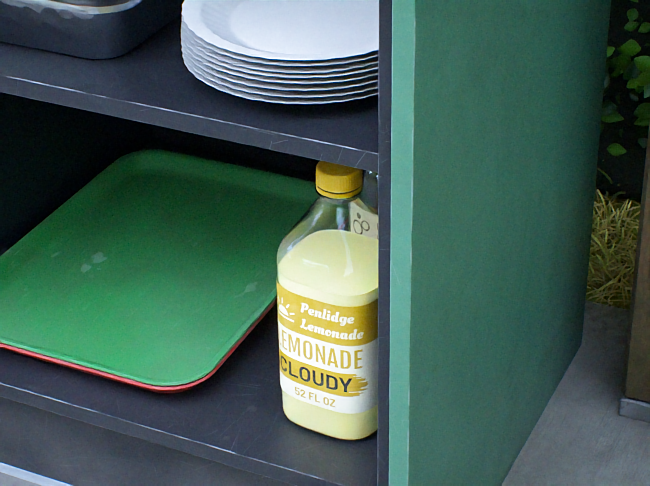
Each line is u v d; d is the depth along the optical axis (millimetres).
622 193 2145
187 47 1351
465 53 1266
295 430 1509
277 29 1367
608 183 2206
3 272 1728
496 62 1348
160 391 1554
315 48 1333
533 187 1548
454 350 1418
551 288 1708
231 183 1906
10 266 1739
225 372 1592
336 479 1446
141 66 1404
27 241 1769
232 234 1807
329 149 1275
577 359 1887
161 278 1728
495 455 1638
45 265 1755
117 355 1605
